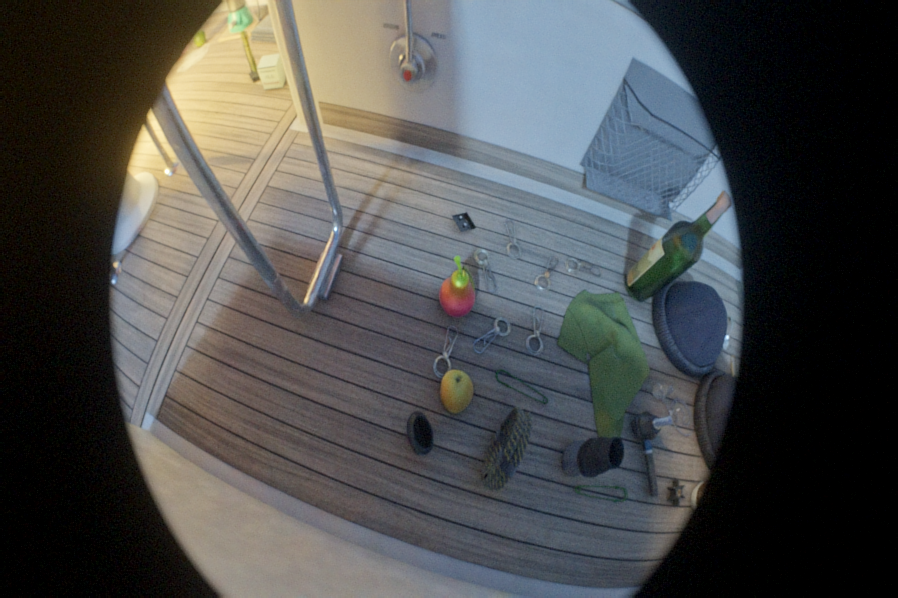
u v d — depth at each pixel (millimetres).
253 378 578
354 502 507
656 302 678
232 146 824
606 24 465
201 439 524
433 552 489
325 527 493
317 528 491
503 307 670
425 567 479
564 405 593
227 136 842
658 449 563
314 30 631
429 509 510
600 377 607
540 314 669
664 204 691
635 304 694
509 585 472
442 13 546
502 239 741
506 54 576
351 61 677
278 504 500
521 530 503
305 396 572
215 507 374
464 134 761
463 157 815
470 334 641
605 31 476
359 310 647
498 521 507
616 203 773
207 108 898
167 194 748
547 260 725
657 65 477
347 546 461
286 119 876
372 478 525
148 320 605
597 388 599
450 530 499
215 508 371
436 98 703
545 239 750
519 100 647
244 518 391
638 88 530
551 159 742
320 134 485
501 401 590
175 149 236
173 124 219
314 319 634
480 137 755
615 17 447
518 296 682
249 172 786
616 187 655
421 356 616
